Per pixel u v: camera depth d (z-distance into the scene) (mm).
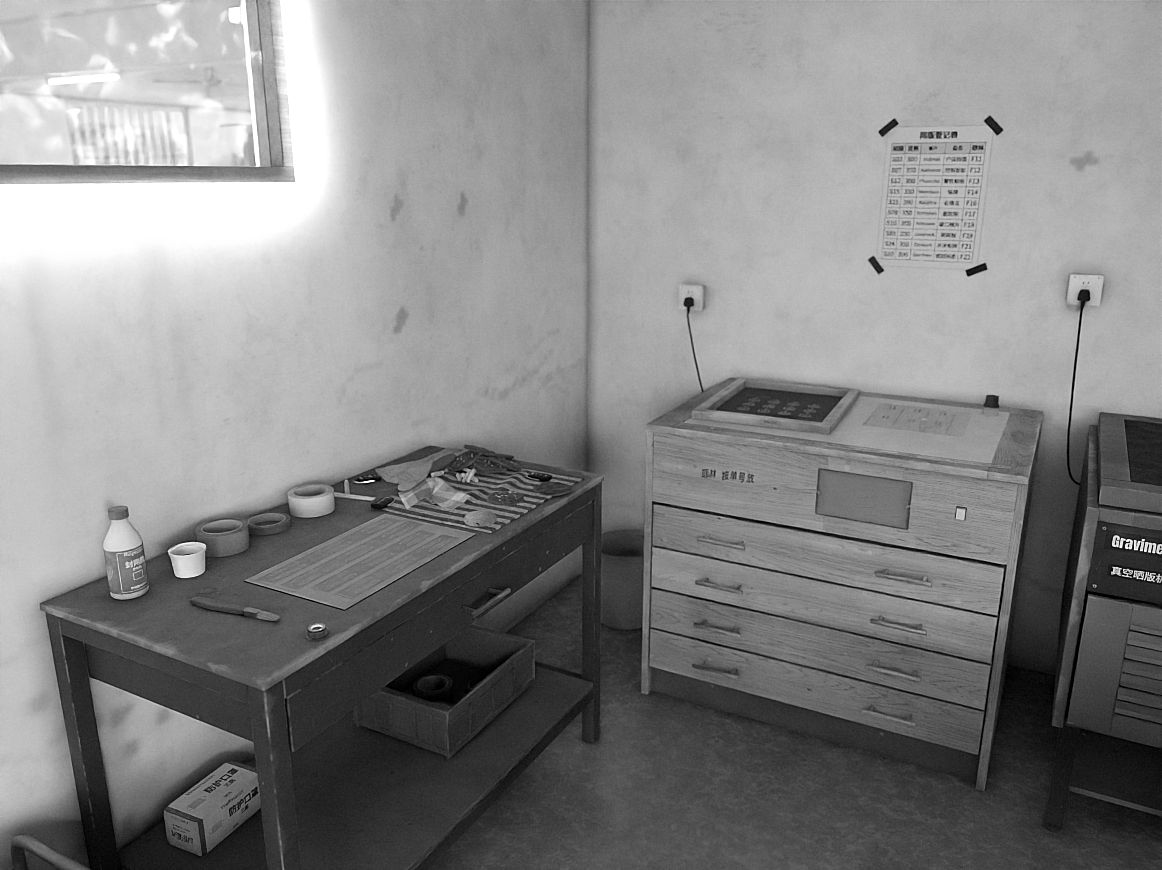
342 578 1804
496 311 2936
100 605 1695
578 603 3479
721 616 2672
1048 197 2671
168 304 1873
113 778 1907
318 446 2308
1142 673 2052
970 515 2268
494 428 3017
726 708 2778
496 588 2040
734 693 2752
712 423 2637
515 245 2982
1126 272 2623
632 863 2167
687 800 2386
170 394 1905
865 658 2490
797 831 2274
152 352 1855
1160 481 2060
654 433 2635
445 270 2672
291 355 2187
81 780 1796
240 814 1994
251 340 2075
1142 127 2523
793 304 3105
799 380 3158
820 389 2977
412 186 2494
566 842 2235
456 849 2211
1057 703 2175
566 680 2574
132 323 1807
